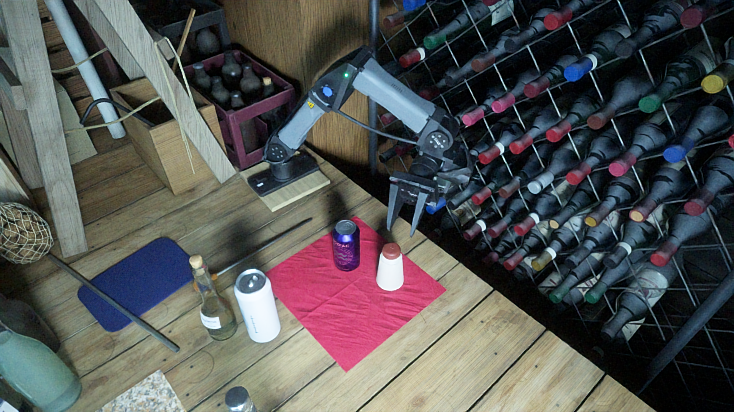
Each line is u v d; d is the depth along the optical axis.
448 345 0.954
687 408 1.439
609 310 1.383
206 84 1.363
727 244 0.884
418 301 1.028
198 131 1.159
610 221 1.134
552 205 1.189
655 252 0.925
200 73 1.349
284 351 0.945
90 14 1.145
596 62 0.885
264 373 0.913
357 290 1.048
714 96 0.877
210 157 1.225
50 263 1.103
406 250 1.131
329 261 1.105
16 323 0.844
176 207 1.234
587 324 1.345
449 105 1.586
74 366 0.923
